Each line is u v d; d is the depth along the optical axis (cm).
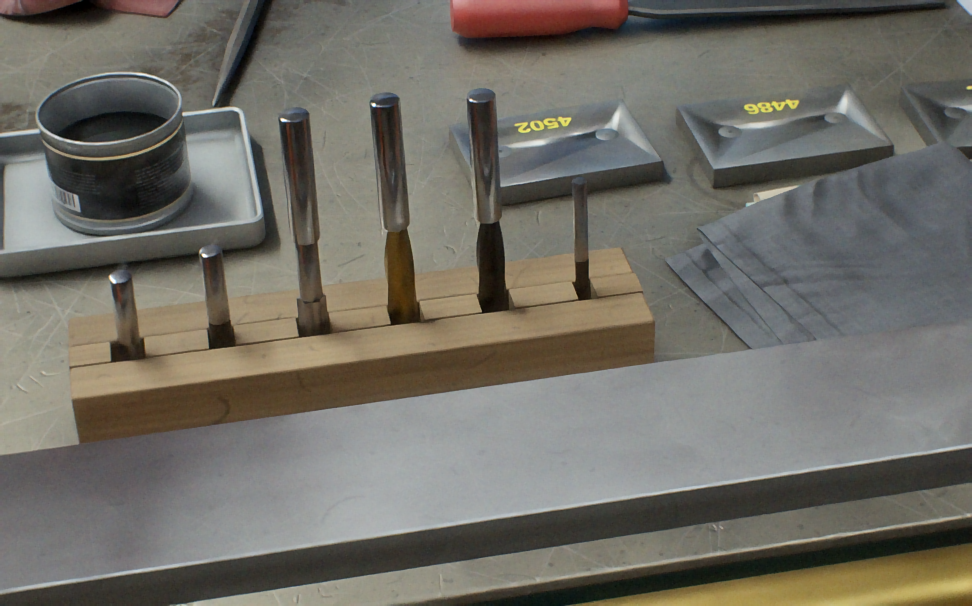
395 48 118.1
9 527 46.1
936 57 115.5
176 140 101.0
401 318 86.1
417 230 102.0
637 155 105.1
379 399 85.0
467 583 80.6
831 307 93.4
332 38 119.4
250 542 45.5
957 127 106.7
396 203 82.2
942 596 43.1
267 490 46.9
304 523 45.9
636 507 46.6
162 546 45.4
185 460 47.9
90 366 83.7
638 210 103.0
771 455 47.5
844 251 96.9
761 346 92.7
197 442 48.5
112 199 100.3
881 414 48.7
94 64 117.4
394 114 79.9
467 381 85.3
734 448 47.8
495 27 117.0
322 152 108.5
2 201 104.7
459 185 105.4
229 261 100.1
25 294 98.1
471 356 84.6
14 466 47.9
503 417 49.0
